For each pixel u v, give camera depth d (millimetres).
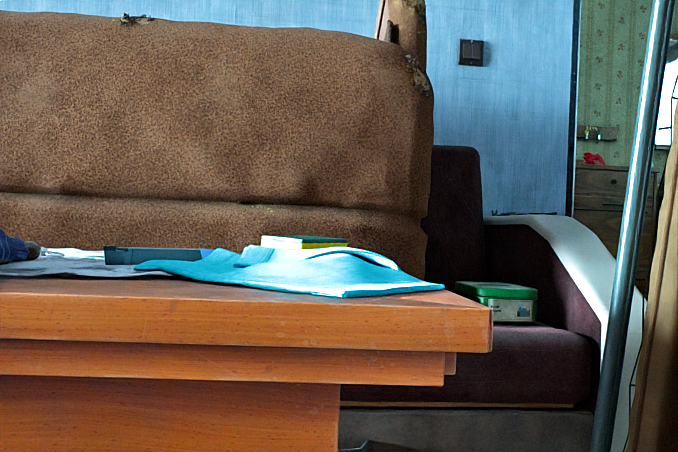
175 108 1263
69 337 380
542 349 1235
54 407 440
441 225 1857
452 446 1225
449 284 1820
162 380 445
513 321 1366
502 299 1363
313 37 1332
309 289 438
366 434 1205
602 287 1329
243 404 448
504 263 1757
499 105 2131
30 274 485
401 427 1213
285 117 1285
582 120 3994
